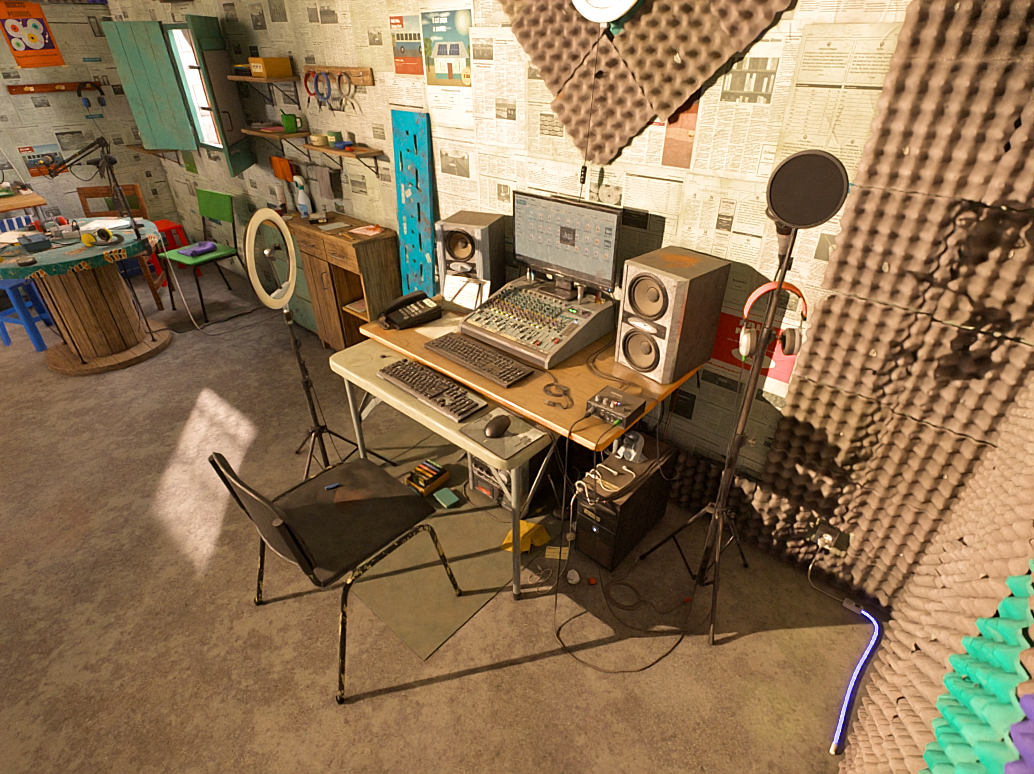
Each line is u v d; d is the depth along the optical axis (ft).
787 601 6.610
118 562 7.175
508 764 5.147
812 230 5.375
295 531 4.640
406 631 6.296
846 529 6.308
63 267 9.750
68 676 5.891
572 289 7.228
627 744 5.286
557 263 7.072
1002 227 4.366
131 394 10.587
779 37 4.905
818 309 5.521
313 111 10.112
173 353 11.965
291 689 5.756
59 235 10.924
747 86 5.236
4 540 7.506
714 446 7.221
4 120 13.578
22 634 6.313
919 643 3.987
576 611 6.515
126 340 11.725
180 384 10.883
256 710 5.578
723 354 6.575
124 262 15.619
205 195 13.344
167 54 12.945
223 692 5.735
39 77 13.768
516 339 6.667
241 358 11.755
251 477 8.553
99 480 8.519
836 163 3.498
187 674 5.900
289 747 5.284
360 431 7.446
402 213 9.312
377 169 9.540
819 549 6.414
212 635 6.285
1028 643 2.283
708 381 6.877
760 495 6.919
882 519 6.000
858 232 5.109
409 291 9.958
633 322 6.050
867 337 5.311
